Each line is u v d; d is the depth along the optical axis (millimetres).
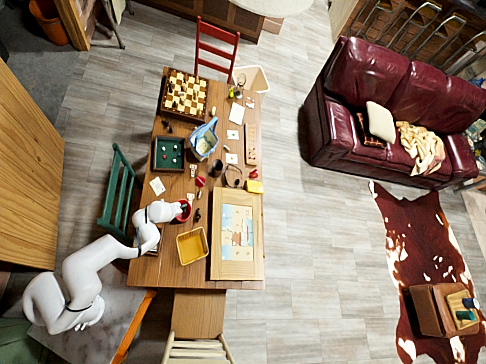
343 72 2226
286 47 3292
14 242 1241
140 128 2181
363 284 2361
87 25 2245
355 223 2598
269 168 2487
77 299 654
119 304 1202
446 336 2036
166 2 2680
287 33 3413
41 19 1960
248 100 1722
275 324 1959
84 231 1756
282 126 2753
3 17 2132
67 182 1833
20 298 1515
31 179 1431
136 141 2126
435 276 2695
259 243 1324
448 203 3235
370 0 3191
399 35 3604
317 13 3864
